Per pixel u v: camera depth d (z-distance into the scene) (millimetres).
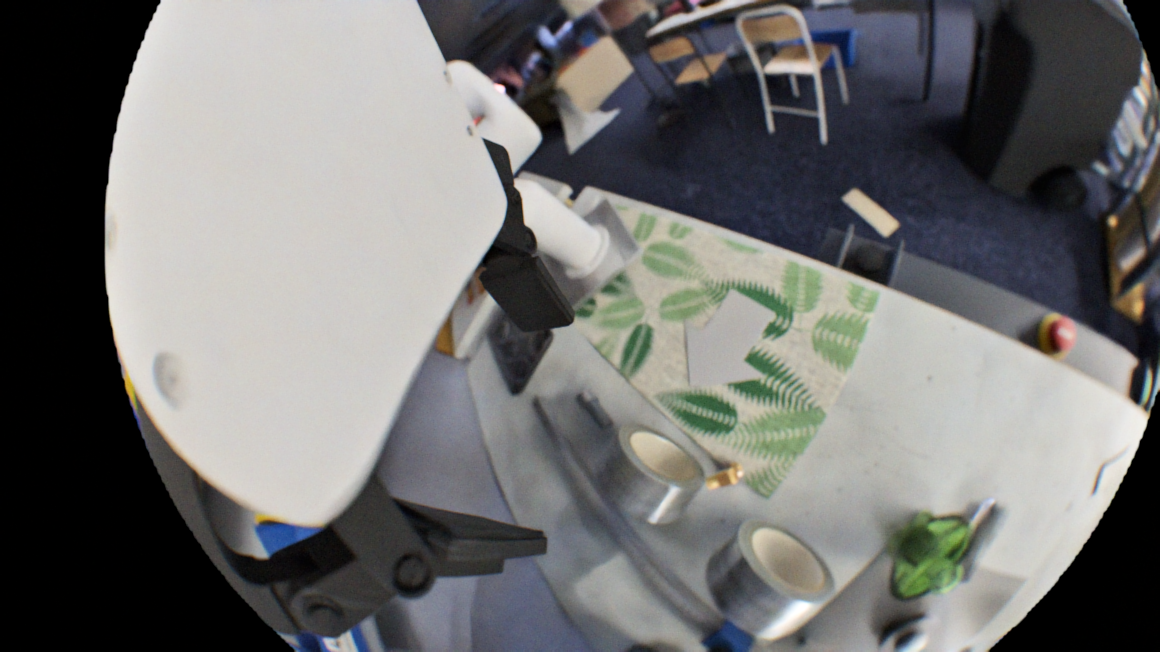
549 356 457
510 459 367
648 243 465
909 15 1246
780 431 209
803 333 252
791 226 1186
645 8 1996
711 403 267
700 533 179
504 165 105
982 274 517
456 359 633
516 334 547
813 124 1400
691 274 382
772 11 824
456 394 509
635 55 4742
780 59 1213
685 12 1672
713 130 1937
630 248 463
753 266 331
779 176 1372
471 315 666
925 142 879
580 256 477
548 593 173
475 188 62
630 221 525
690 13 1659
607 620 127
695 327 332
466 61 3759
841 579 78
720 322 316
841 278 253
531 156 4758
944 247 672
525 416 407
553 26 5713
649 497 162
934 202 763
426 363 519
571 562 205
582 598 159
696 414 269
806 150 1343
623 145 2648
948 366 136
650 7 3629
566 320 115
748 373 263
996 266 479
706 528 181
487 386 518
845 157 1164
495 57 5688
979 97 457
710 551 161
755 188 1431
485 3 2145
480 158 67
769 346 267
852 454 156
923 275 211
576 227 460
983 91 419
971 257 573
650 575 153
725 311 320
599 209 588
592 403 332
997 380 91
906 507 92
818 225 1101
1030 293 329
